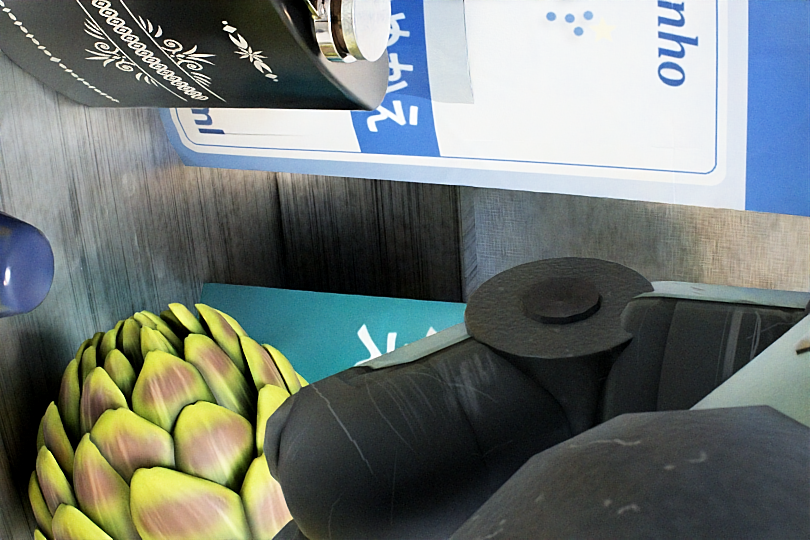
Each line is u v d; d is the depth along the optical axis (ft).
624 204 1.364
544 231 1.419
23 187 0.991
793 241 1.298
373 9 0.834
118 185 1.137
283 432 0.249
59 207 1.045
